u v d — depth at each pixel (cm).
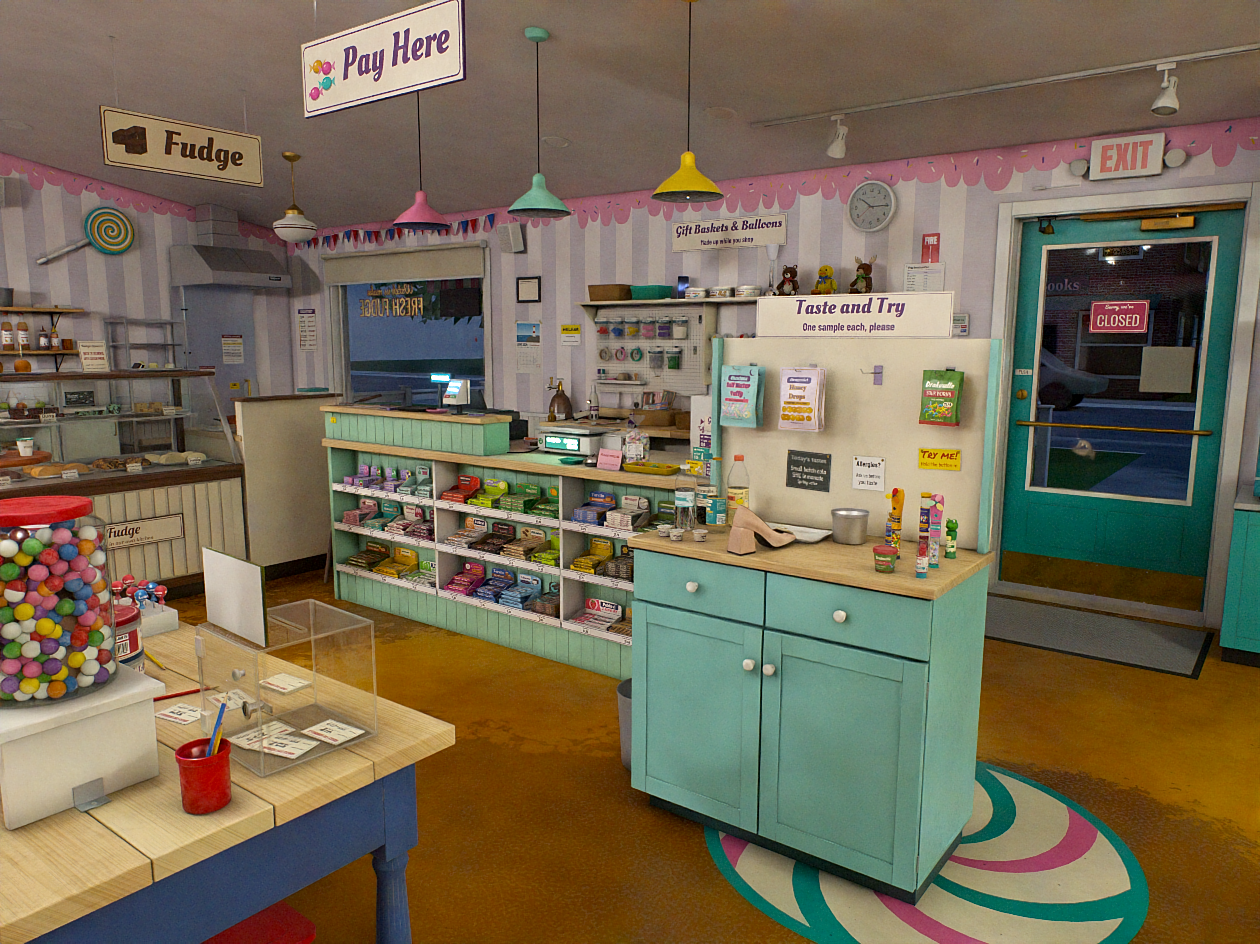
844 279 563.5
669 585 262.4
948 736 237.7
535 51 435.8
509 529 439.5
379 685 383.7
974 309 518.5
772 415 287.2
